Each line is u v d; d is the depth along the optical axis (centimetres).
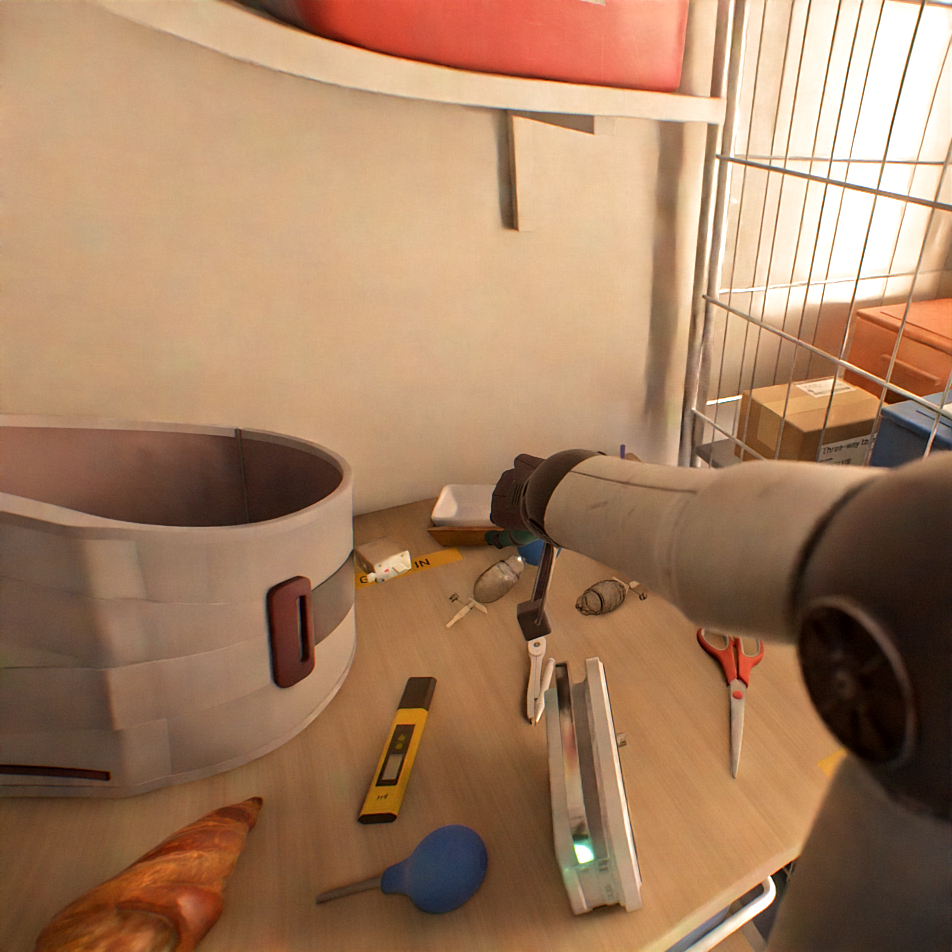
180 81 64.0
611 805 44.4
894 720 14.7
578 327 96.5
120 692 51.6
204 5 44.3
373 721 62.9
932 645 13.8
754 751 63.7
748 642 76.1
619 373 104.6
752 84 92.7
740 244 105.3
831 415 99.2
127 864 53.0
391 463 90.9
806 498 20.3
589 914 50.1
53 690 52.6
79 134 63.3
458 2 51.1
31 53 61.5
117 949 45.4
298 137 68.4
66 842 54.7
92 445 68.8
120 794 55.7
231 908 50.1
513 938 48.5
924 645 13.9
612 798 44.8
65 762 55.6
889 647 14.2
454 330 86.6
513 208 82.4
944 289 141.2
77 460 68.7
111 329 68.9
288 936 48.6
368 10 49.0
